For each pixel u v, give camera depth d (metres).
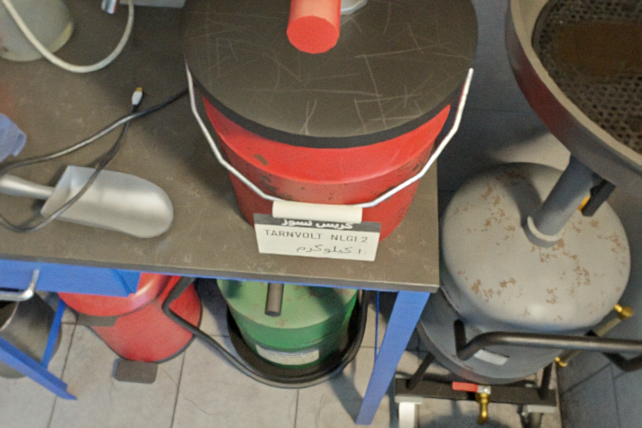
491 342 0.806
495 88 1.087
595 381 1.268
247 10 0.515
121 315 1.187
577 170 0.806
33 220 0.704
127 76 0.810
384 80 0.480
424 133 0.525
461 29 0.508
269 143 0.496
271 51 0.493
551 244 0.968
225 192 0.725
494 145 1.232
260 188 0.579
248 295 1.125
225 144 0.566
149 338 1.335
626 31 0.614
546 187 1.036
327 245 0.629
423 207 0.718
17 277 0.766
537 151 1.238
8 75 0.810
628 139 0.552
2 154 0.744
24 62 0.821
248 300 1.120
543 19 0.622
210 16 0.512
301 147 0.487
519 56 0.538
